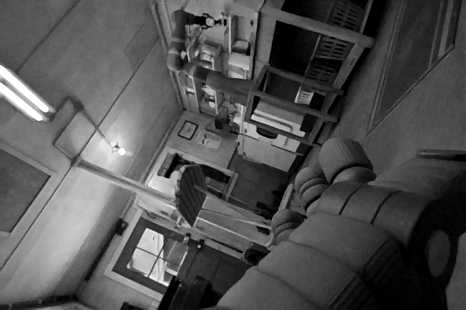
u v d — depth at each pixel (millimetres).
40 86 2439
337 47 2308
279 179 5089
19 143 2450
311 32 2963
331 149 96
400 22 1558
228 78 2565
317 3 2660
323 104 2391
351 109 1997
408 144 901
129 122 4024
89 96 3055
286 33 3051
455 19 907
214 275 4489
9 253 2807
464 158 57
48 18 2284
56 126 2770
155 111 4666
